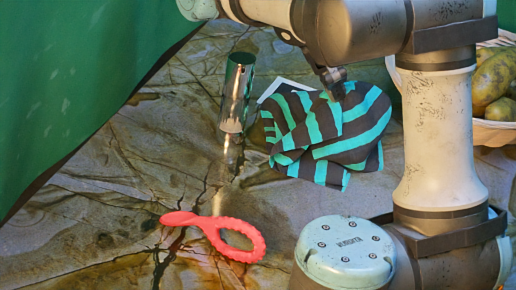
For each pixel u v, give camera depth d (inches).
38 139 64.73
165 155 68.87
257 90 74.70
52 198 64.92
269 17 54.12
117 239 63.22
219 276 62.18
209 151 69.65
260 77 75.77
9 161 61.91
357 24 49.67
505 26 80.70
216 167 68.66
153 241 63.47
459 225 53.40
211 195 66.81
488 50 74.50
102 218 64.27
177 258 62.76
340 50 50.04
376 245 52.04
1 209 62.66
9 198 63.29
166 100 72.73
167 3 74.33
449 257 53.50
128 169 67.53
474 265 54.05
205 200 66.44
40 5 60.09
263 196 67.32
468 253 53.80
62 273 60.85
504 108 71.52
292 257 63.95
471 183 53.81
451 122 52.93
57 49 63.14
